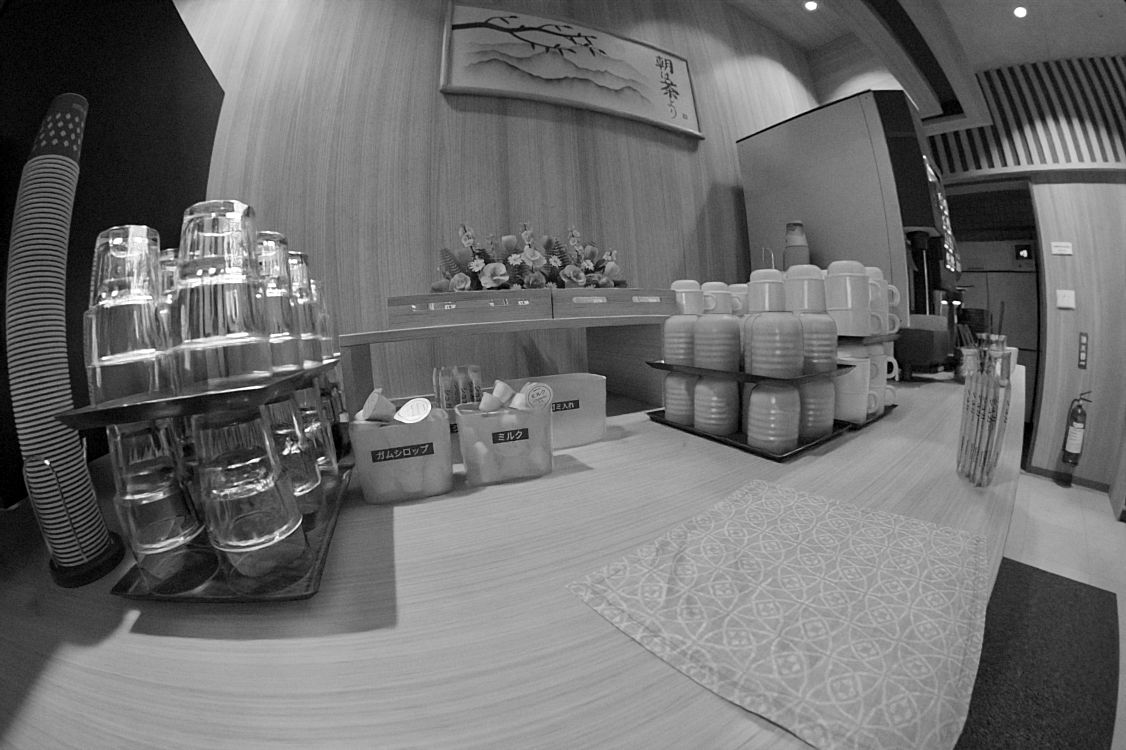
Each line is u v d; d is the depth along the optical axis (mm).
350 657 165
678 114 1154
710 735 115
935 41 552
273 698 120
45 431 118
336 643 175
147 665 97
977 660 85
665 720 129
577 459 505
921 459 351
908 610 147
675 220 1210
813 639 155
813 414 483
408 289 917
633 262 1163
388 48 769
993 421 233
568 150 1032
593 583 244
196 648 132
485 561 278
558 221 1051
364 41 734
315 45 677
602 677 161
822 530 263
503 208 984
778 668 143
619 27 1033
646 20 1071
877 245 828
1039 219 1014
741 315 838
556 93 975
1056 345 1071
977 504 220
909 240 814
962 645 100
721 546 270
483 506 377
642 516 338
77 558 129
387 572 257
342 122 771
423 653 178
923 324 745
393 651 176
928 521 228
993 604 640
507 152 964
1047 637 337
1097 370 742
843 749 83
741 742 107
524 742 122
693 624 189
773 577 219
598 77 1018
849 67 1278
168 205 411
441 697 147
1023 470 1350
